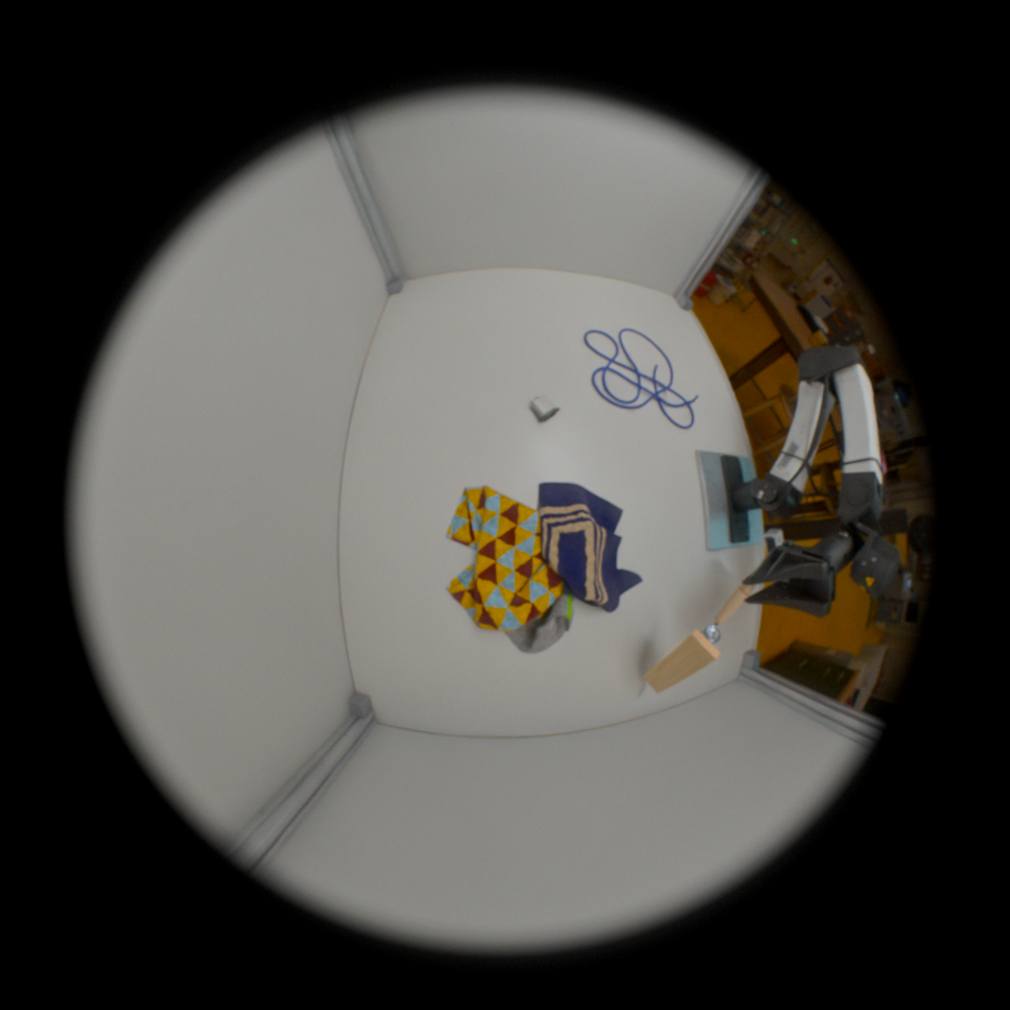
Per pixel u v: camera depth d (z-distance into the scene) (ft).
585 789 0.643
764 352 2.825
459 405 1.317
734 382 3.297
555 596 1.071
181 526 0.318
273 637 0.664
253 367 0.523
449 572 1.222
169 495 0.270
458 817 0.517
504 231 1.081
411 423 1.313
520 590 1.132
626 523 1.230
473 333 1.381
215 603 0.421
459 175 0.537
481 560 1.094
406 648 1.181
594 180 0.513
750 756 0.413
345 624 1.198
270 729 0.460
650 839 0.270
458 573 1.221
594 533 1.061
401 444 1.300
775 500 0.774
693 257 0.911
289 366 0.722
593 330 1.352
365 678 1.159
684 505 1.232
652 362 1.343
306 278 0.588
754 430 3.542
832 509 1.767
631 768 0.704
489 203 0.806
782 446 4.314
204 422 0.370
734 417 1.294
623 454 1.270
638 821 0.379
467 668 1.165
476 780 0.758
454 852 0.330
